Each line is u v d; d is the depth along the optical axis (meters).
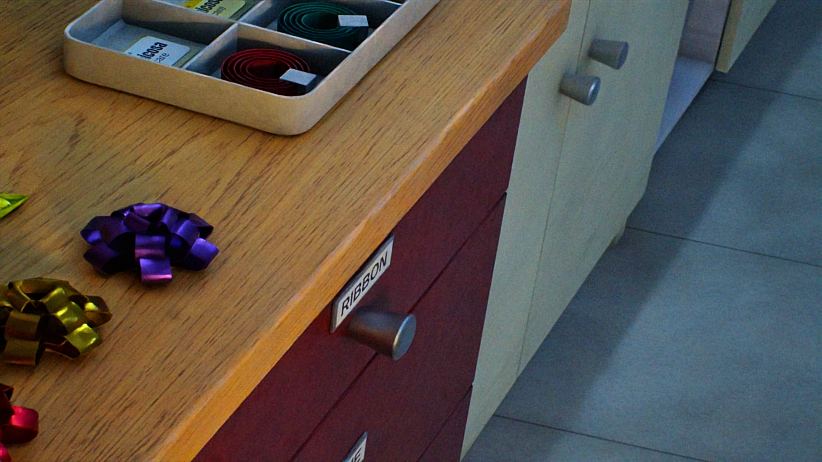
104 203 1.075
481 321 1.512
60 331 0.956
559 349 2.418
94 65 1.166
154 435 0.923
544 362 2.394
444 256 1.343
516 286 2.053
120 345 0.975
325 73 1.200
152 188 1.091
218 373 0.964
